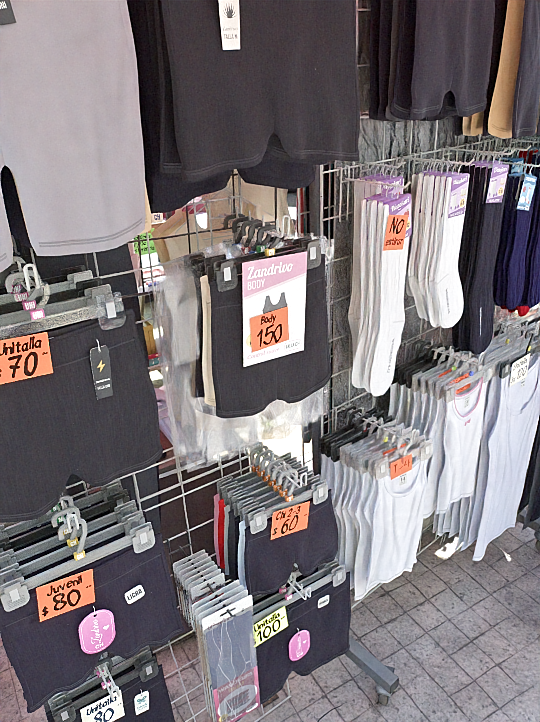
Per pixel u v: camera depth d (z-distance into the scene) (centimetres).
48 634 101.5
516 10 130.0
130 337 89.8
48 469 89.3
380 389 137.9
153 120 92.4
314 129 98.9
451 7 115.6
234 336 104.1
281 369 113.1
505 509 200.0
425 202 134.0
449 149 149.7
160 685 131.8
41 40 67.6
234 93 88.6
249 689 130.8
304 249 106.5
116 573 105.2
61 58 69.1
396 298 131.1
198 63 84.7
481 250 147.5
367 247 128.2
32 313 80.1
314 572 153.0
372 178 129.0
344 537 159.6
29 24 66.5
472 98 129.0
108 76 72.6
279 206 139.5
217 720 128.9
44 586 97.4
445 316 144.2
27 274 78.7
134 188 79.1
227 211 130.1
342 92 98.9
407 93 119.8
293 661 149.8
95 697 123.0
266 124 94.2
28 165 70.7
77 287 91.6
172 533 157.5
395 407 168.6
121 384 91.7
